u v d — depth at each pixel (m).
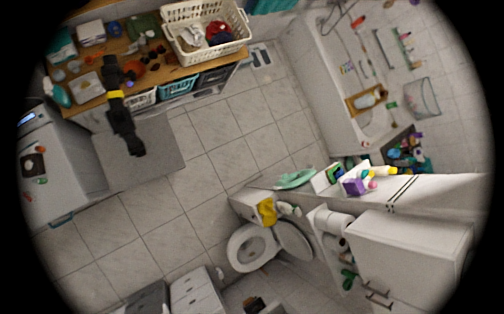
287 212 1.456
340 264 1.147
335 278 1.127
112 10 1.066
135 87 1.182
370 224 0.775
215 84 1.920
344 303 1.375
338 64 2.751
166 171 1.190
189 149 2.108
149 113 1.902
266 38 2.506
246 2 1.616
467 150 1.927
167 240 1.964
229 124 2.292
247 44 2.445
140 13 1.210
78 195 1.047
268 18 2.034
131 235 1.844
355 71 2.614
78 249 1.653
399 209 0.743
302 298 1.595
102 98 1.108
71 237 1.640
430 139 2.250
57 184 1.002
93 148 1.653
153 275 1.885
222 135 2.252
